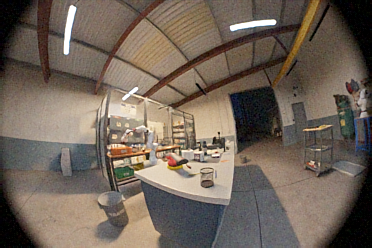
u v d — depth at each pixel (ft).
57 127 3.777
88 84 7.504
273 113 21.255
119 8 2.292
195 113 17.824
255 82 11.841
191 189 1.298
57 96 3.727
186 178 1.777
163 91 15.711
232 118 13.911
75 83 5.788
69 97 5.241
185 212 1.225
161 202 1.573
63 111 4.578
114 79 9.404
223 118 14.776
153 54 8.143
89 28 2.366
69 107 5.305
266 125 29.157
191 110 18.379
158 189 1.654
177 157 2.359
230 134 13.812
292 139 7.310
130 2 2.191
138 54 7.481
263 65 10.462
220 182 1.374
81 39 2.664
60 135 4.027
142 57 8.003
